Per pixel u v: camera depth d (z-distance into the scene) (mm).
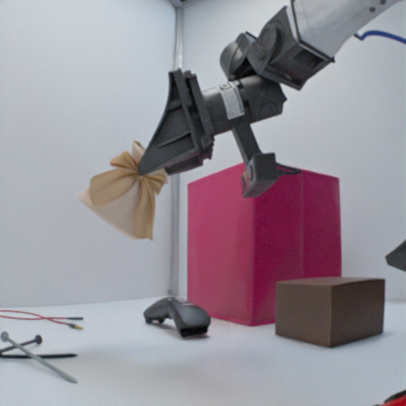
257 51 414
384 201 930
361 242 954
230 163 1204
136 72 1146
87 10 950
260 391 300
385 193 931
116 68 1061
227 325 651
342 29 351
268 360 404
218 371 366
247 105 460
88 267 930
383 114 950
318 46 380
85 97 948
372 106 970
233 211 705
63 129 878
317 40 370
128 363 387
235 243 687
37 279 784
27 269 762
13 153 744
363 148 977
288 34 384
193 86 436
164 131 440
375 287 488
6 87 722
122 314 758
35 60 795
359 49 1001
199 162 491
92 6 967
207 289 775
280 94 449
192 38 1349
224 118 449
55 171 852
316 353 421
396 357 348
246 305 646
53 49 845
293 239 698
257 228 656
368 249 941
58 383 294
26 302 750
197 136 454
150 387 310
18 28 739
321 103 1057
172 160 428
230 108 445
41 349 406
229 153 1210
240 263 669
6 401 221
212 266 764
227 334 567
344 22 340
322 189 758
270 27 401
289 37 383
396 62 933
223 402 276
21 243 753
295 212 708
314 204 742
